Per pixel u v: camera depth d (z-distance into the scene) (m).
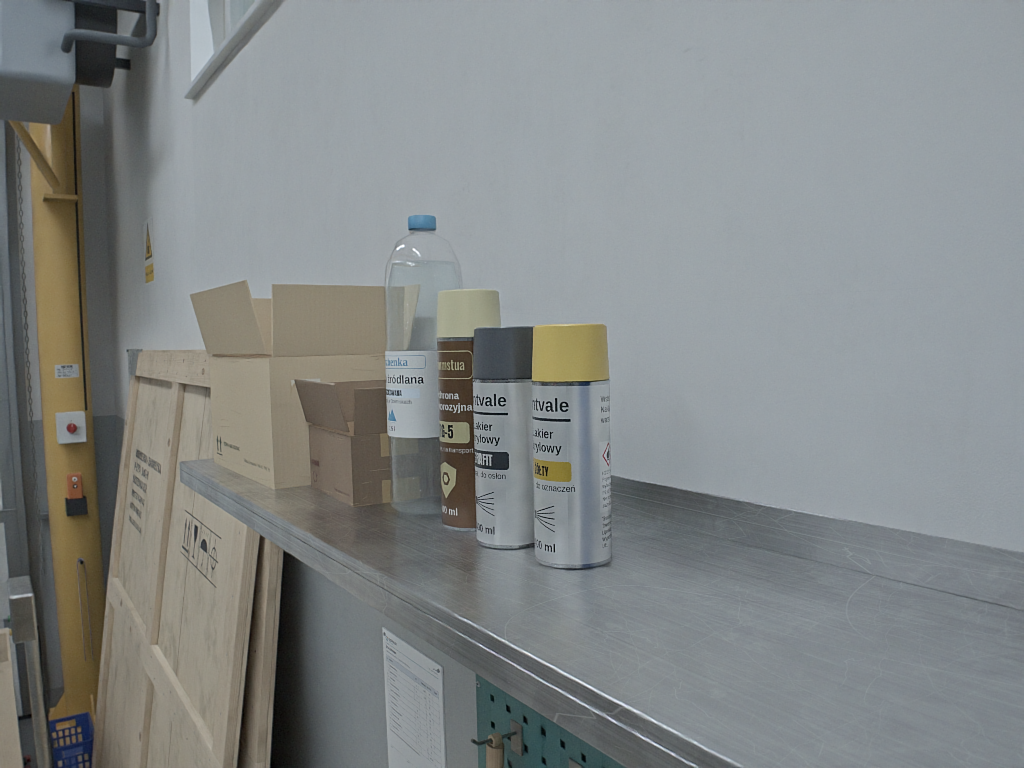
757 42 0.657
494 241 1.005
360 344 1.068
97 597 3.643
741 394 0.696
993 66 0.503
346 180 1.381
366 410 0.891
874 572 0.594
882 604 0.530
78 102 3.536
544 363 0.632
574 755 0.886
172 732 2.045
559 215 0.893
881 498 0.590
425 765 1.252
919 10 0.541
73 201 3.468
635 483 0.809
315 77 1.479
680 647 0.468
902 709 0.378
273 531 0.861
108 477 3.998
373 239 1.302
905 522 0.575
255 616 1.660
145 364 2.775
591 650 0.467
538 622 0.516
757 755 0.342
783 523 0.661
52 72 2.502
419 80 1.145
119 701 2.712
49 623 3.856
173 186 2.564
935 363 0.550
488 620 0.521
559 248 0.897
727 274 0.701
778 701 0.393
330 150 1.435
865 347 0.595
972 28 0.512
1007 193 0.502
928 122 0.542
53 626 3.867
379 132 1.263
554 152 0.894
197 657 1.901
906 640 0.465
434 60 1.106
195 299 1.189
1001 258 0.508
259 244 1.815
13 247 3.694
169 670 2.089
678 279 0.750
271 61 1.687
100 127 3.895
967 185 0.523
